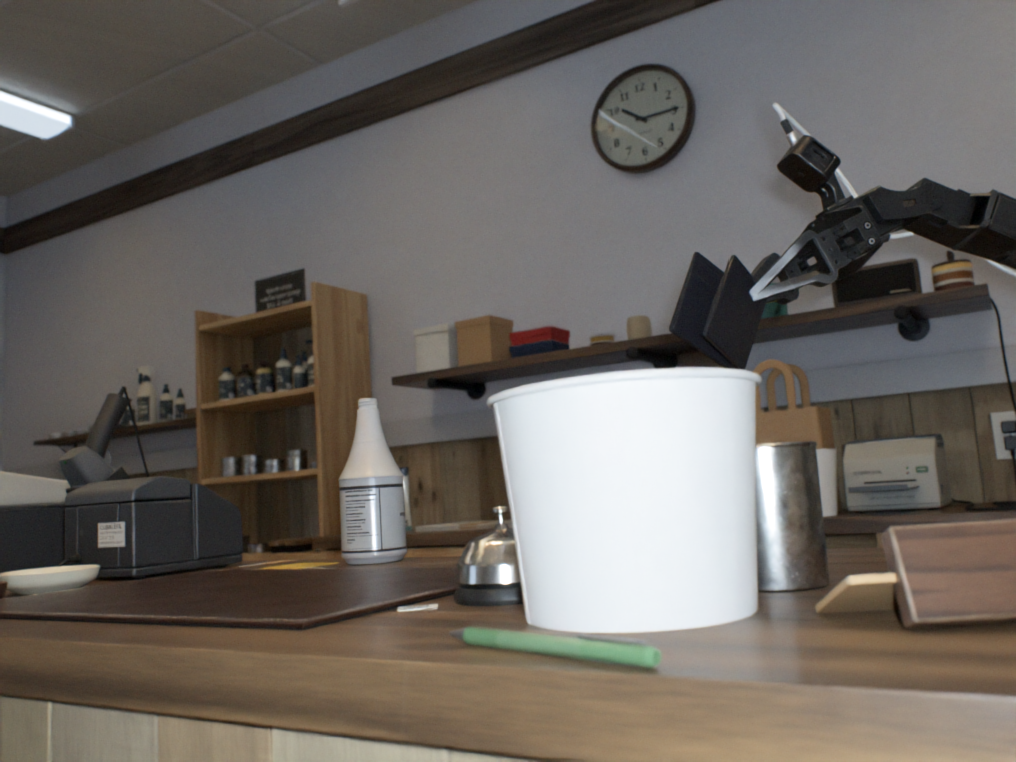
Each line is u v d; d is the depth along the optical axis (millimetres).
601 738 380
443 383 2721
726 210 2501
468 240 2975
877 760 321
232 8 2991
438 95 3067
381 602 655
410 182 3132
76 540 1170
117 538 1127
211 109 3734
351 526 1121
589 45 2773
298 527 3241
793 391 2131
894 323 2229
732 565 498
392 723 440
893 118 2281
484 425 2858
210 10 2994
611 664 399
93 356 4062
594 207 2728
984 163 2160
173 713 527
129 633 610
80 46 3170
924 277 2211
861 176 2312
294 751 510
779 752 340
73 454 1310
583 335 2713
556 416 500
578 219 2755
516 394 517
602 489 488
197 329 3229
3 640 629
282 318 3113
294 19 3083
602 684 381
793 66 2432
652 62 2662
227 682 505
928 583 430
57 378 4202
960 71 2205
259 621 592
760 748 344
